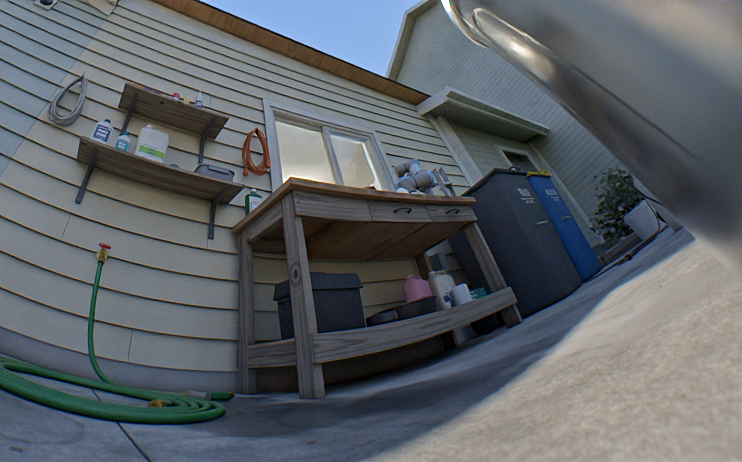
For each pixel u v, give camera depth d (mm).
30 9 2243
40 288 803
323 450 126
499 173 1487
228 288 1120
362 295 1222
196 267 1167
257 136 2152
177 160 1708
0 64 1682
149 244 1195
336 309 815
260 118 2344
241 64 2919
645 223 695
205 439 178
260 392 670
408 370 605
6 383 204
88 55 2148
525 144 3957
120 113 1842
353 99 3183
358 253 1353
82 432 141
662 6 86
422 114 3407
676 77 73
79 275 925
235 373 743
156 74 2295
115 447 123
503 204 1324
